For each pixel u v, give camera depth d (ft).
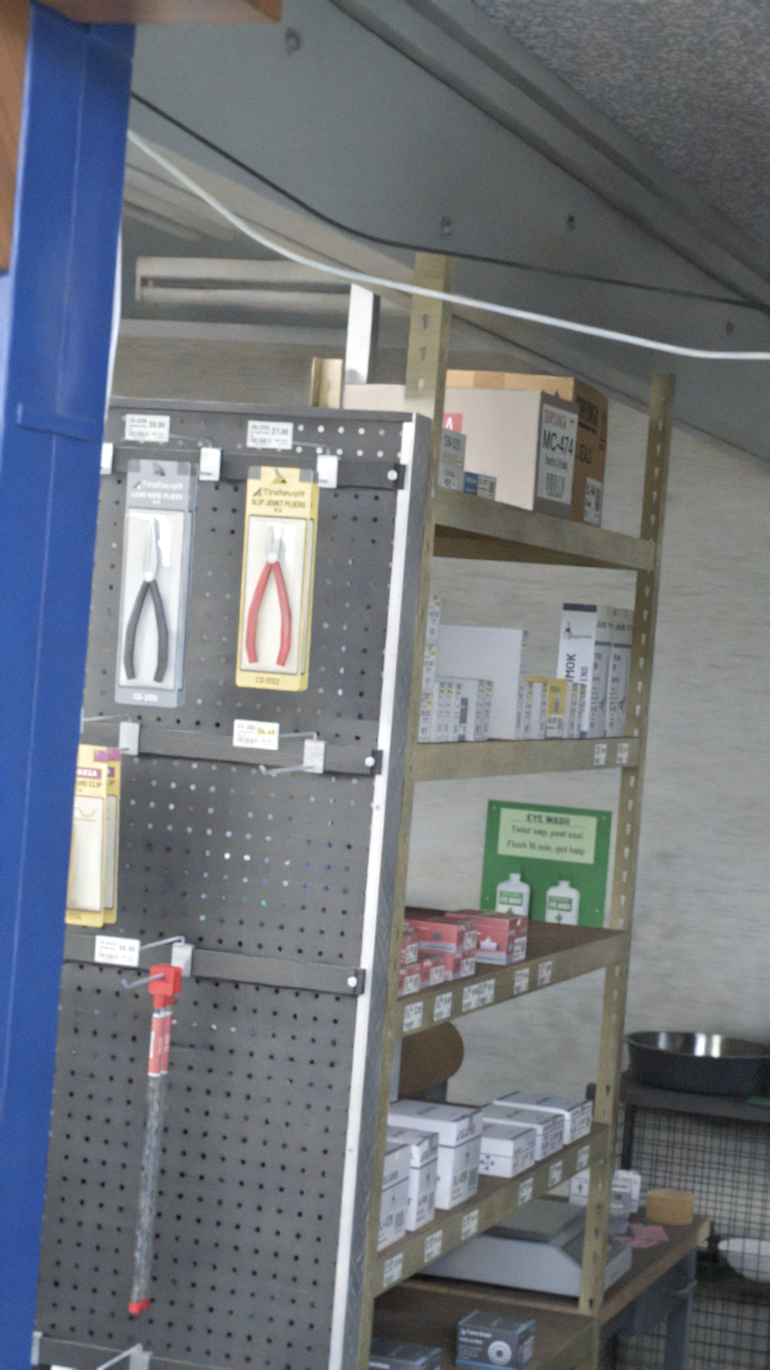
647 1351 23.310
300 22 10.401
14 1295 6.940
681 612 23.357
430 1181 11.630
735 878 23.157
